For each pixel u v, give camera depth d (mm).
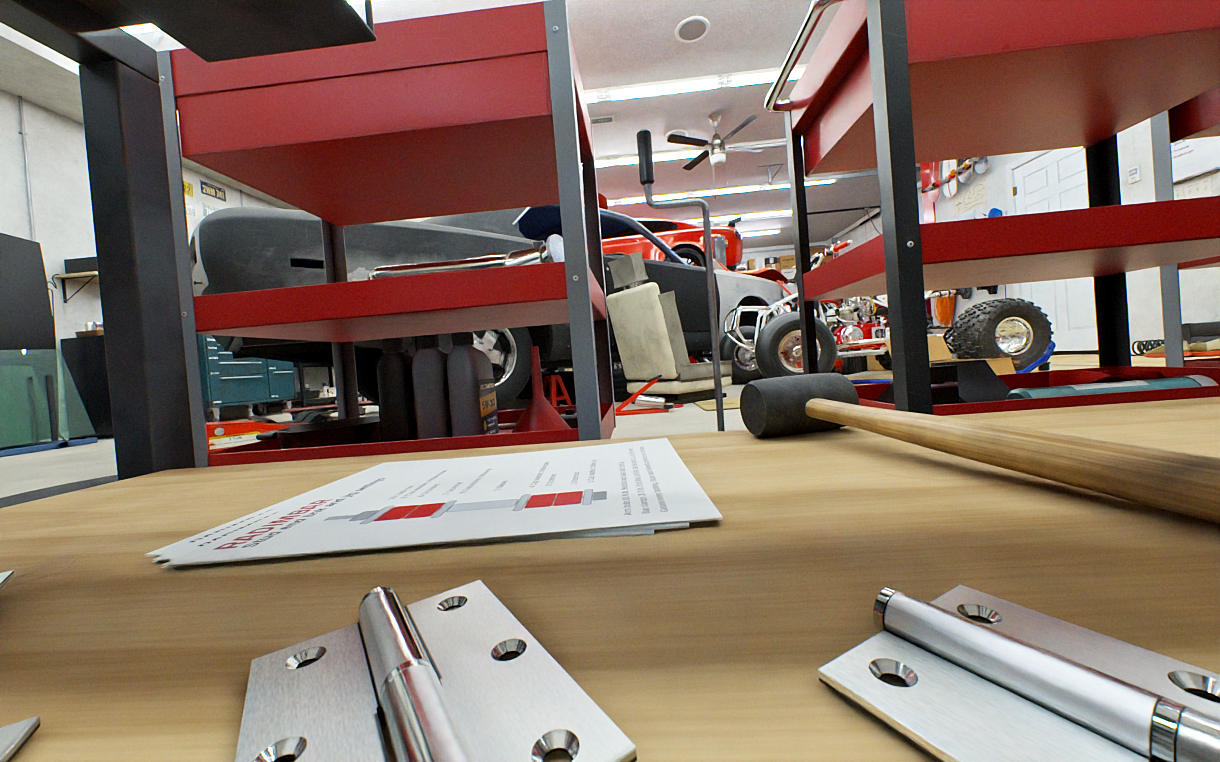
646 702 112
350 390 1208
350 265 2043
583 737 97
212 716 119
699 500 251
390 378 834
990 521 203
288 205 5983
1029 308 2819
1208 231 657
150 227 547
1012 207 4876
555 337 2792
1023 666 99
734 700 110
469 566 199
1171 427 349
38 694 134
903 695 102
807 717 104
